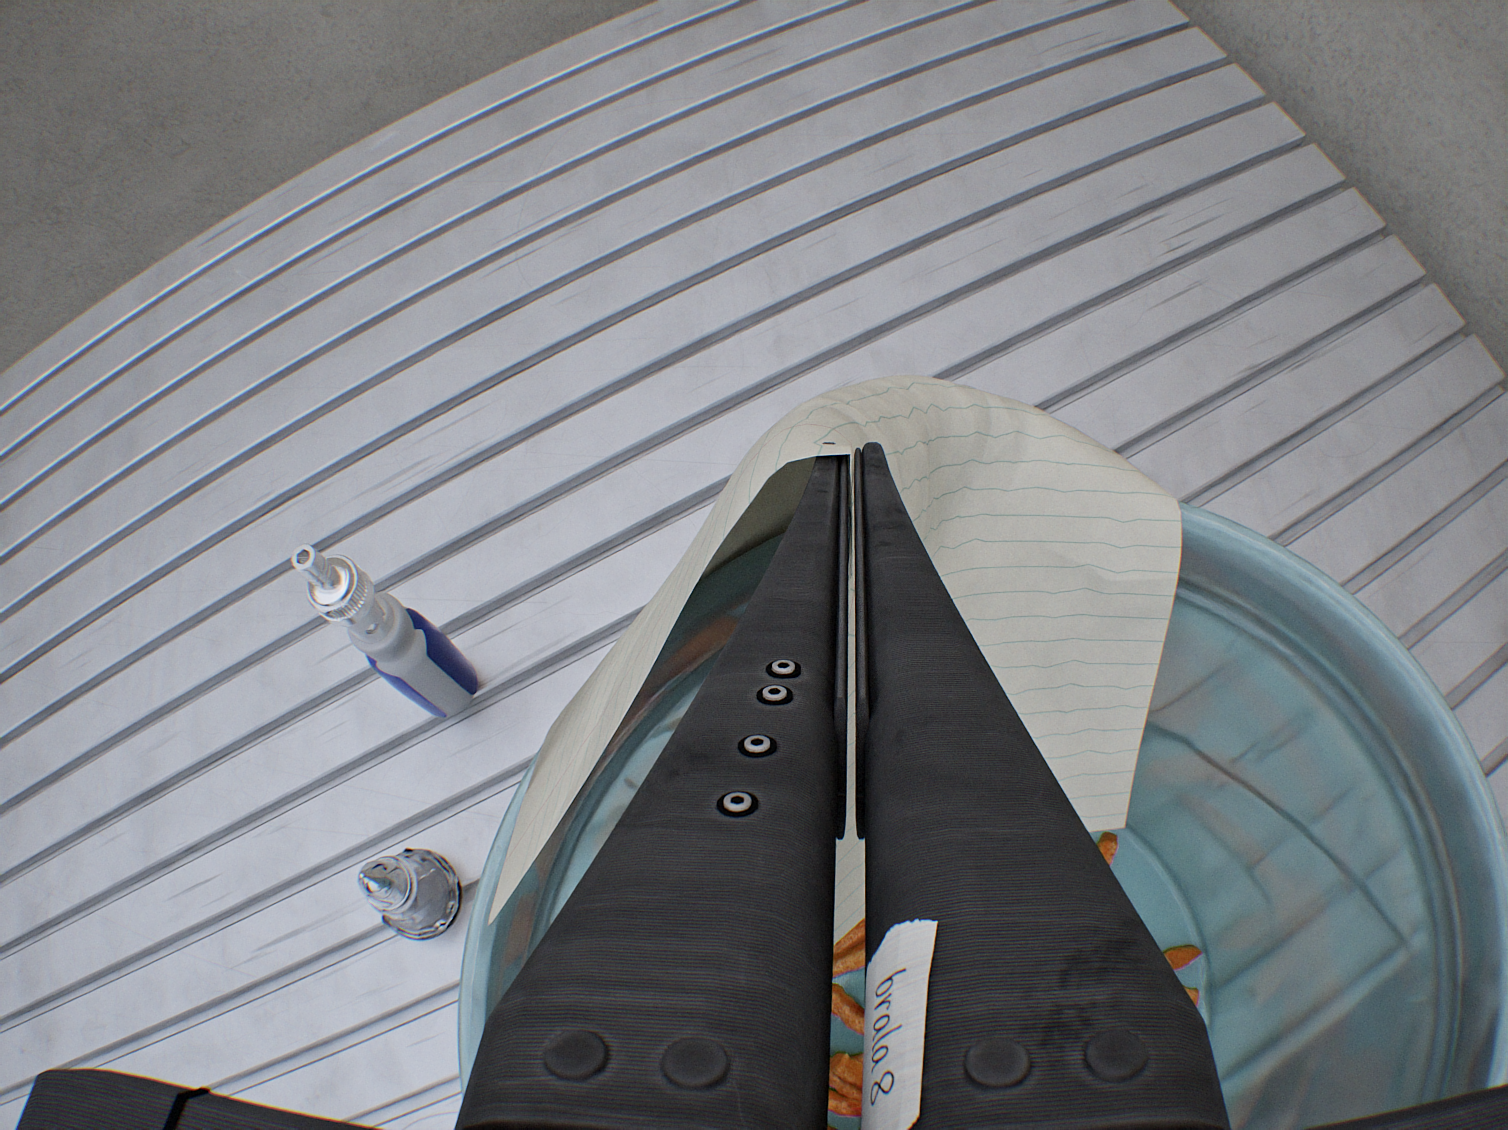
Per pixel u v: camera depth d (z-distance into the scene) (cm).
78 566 68.3
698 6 81.4
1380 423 63.1
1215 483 63.3
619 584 63.3
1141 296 67.7
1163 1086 6.6
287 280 74.5
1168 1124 6.3
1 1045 54.3
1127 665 33.8
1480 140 66.5
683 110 77.0
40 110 117.9
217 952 56.6
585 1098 6.8
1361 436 62.8
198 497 68.3
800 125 75.2
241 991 56.1
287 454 68.7
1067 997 7.4
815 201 72.4
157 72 125.9
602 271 71.7
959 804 9.6
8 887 58.6
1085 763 34.8
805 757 10.5
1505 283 71.6
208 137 140.7
